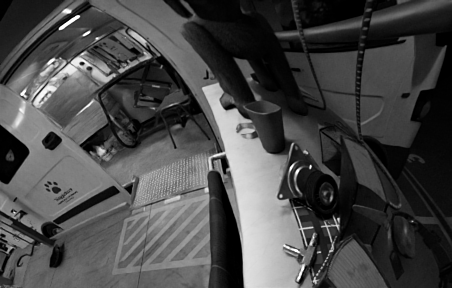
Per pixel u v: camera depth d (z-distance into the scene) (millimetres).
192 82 715
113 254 1733
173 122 1906
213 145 1396
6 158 1591
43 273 2661
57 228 2982
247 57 107
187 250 1243
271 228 222
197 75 647
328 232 159
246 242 243
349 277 70
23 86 1327
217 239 324
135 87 1778
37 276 2788
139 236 1593
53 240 2831
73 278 2041
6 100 829
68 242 2453
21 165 1549
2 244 4890
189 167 1486
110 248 1794
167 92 1519
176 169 1587
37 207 2265
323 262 160
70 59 1204
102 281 1700
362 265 61
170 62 603
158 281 1313
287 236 203
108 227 1949
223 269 309
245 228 250
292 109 195
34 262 3117
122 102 2066
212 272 311
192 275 1160
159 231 1466
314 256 164
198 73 628
